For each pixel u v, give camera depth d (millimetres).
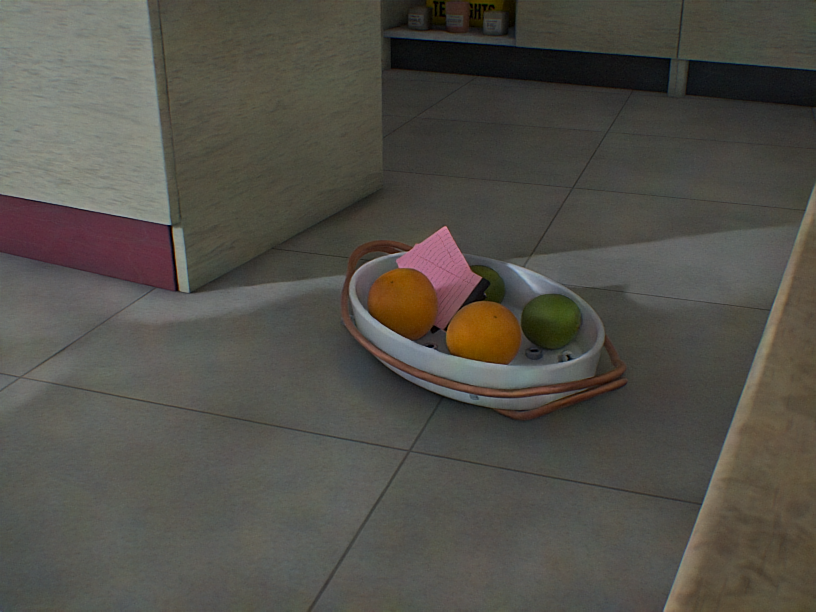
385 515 778
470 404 948
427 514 779
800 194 1613
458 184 1666
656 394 965
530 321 1005
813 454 141
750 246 1372
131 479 826
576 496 802
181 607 676
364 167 1574
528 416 895
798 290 200
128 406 944
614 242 1388
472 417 924
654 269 1288
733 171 1747
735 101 2348
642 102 2330
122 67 1097
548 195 1605
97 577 706
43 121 1192
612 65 2479
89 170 1186
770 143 1948
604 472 835
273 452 867
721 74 2360
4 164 1257
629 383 987
